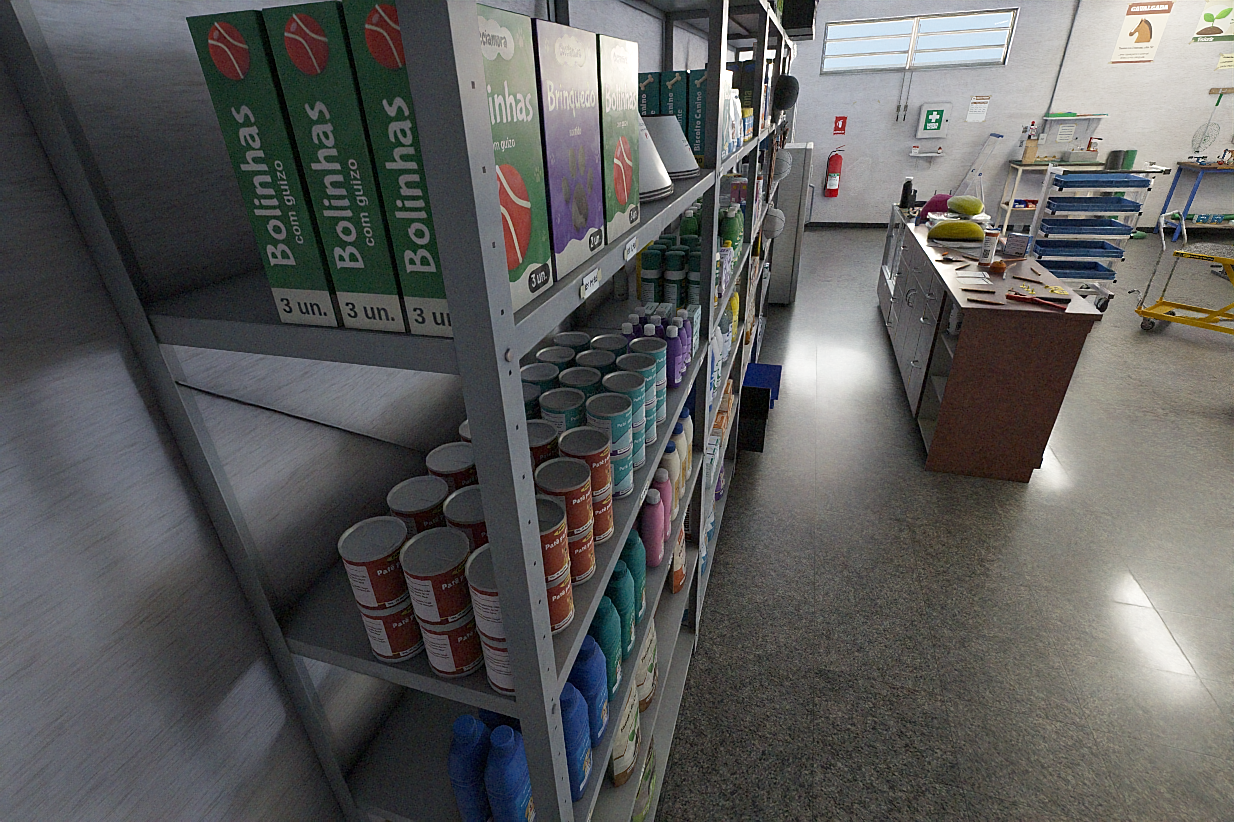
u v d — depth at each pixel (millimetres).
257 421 712
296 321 494
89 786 574
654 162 1011
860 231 8360
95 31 511
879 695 1979
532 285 525
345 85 385
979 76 7380
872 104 7855
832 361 4417
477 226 393
